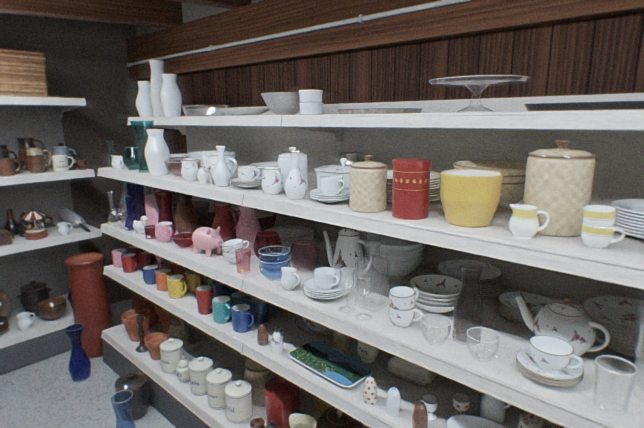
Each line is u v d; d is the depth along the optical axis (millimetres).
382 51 1849
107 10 2523
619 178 1267
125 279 2374
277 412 1700
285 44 2145
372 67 1896
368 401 1309
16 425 2095
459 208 1065
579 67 1375
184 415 1999
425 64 1726
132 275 2415
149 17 2705
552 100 1352
